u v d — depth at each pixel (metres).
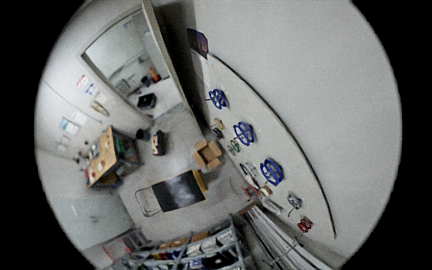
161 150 1.731
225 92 0.541
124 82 2.019
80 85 0.434
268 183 0.695
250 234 1.108
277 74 0.244
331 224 0.142
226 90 0.517
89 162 1.009
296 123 0.275
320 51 0.100
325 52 0.091
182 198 1.154
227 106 0.629
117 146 1.236
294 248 0.405
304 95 0.202
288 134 0.298
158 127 2.175
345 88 0.089
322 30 0.064
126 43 1.300
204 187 1.675
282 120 0.330
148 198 1.628
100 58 1.020
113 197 1.303
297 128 0.280
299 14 0.075
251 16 0.165
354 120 0.090
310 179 0.259
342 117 0.121
